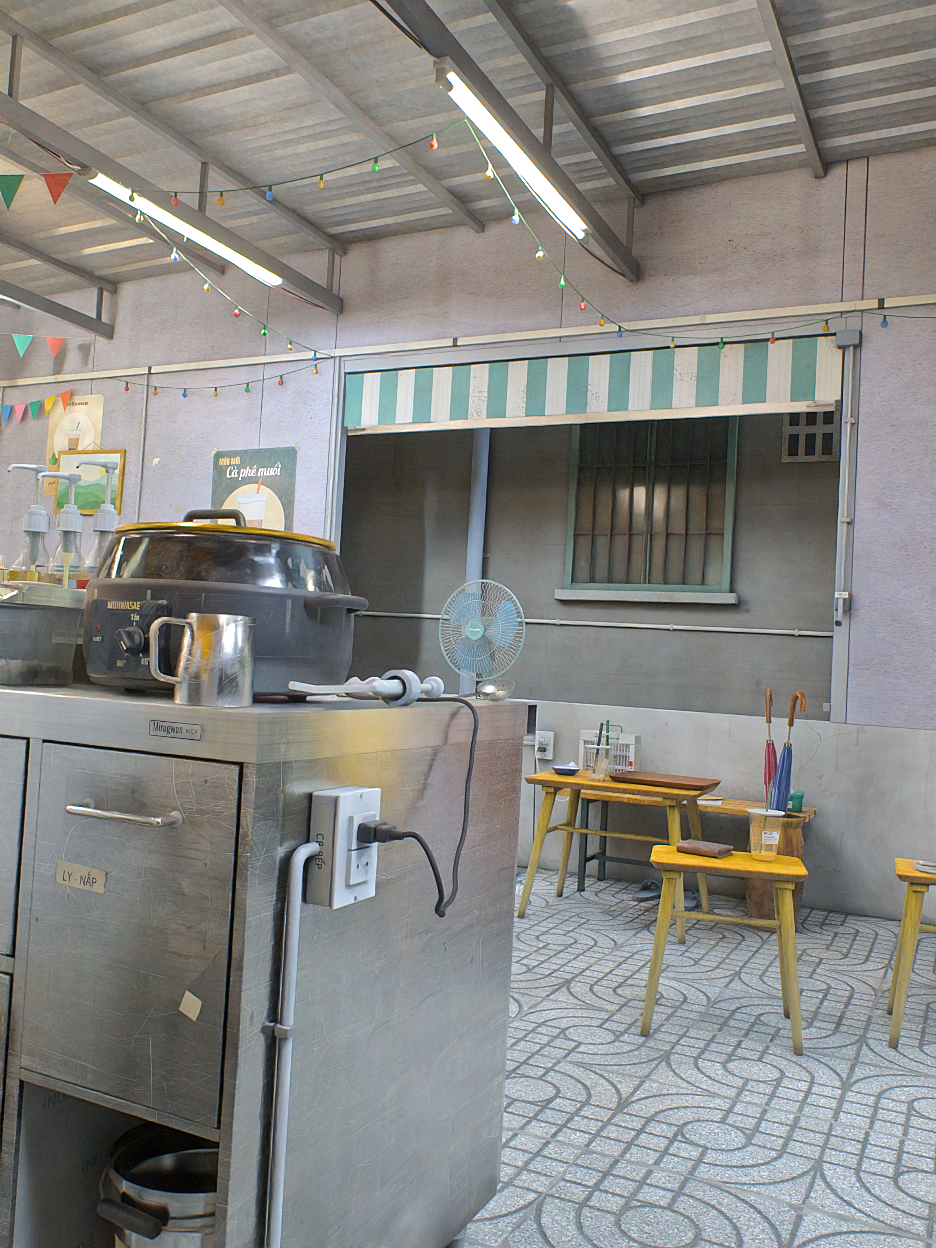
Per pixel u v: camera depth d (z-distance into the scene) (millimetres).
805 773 4255
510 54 3684
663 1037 2631
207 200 4919
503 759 1577
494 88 3302
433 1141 1411
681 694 5403
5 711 1188
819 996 3042
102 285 5969
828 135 4150
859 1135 2122
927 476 4123
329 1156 1182
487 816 1532
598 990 2985
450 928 1436
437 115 4103
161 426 5855
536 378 4891
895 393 4193
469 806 1477
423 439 6157
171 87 3974
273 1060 1081
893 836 4097
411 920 1336
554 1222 1727
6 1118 1157
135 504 5903
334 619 1274
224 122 4220
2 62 3843
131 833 1100
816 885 4210
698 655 5377
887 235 4243
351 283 5360
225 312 5706
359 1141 1239
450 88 3061
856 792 4166
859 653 4193
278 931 1082
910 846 4069
